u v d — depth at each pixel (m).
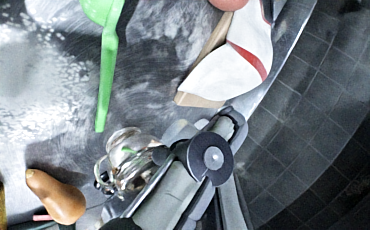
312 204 0.290
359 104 0.235
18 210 0.115
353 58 0.240
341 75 0.267
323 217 0.260
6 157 0.084
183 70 0.230
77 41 0.097
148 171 0.175
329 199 0.261
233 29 0.205
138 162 0.162
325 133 0.295
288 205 0.334
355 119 0.242
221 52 0.202
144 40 0.148
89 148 0.180
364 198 0.193
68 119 0.132
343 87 0.264
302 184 0.319
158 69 0.192
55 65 0.093
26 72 0.074
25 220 0.132
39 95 0.093
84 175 0.202
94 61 0.121
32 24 0.061
